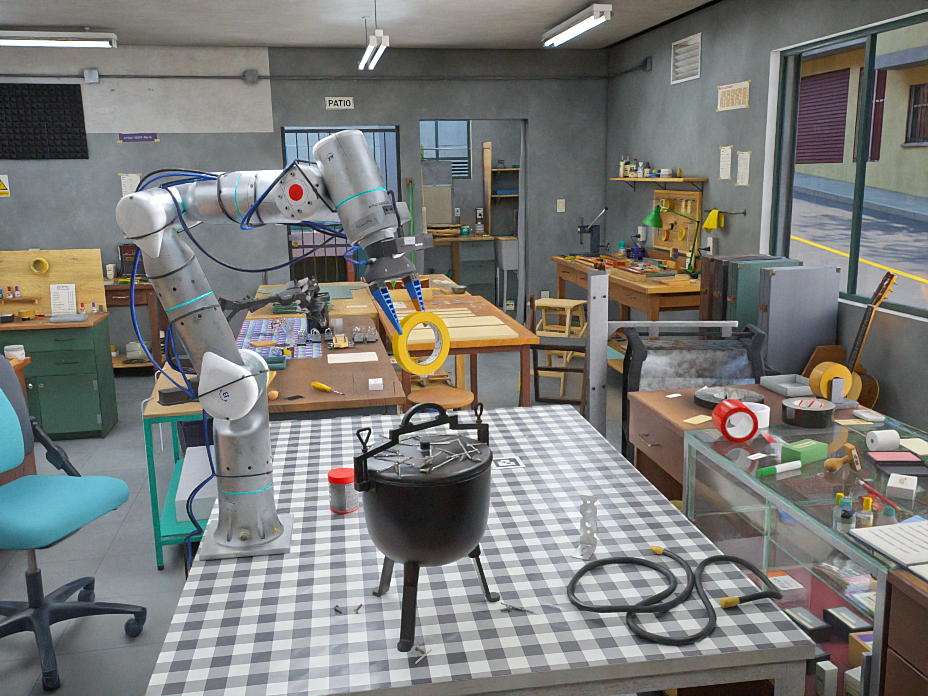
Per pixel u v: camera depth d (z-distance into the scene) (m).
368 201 1.522
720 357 4.106
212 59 7.305
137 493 4.587
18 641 3.159
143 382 7.049
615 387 6.592
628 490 2.263
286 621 1.637
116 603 3.166
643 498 2.207
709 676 1.523
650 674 1.492
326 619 1.641
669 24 6.556
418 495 1.483
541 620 1.621
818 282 4.522
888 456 2.047
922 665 1.451
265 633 1.596
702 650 1.514
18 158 7.174
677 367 4.123
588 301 4.367
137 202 1.704
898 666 1.511
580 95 7.921
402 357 1.545
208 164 7.463
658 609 1.630
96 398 5.485
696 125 6.189
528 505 2.174
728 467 2.076
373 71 7.555
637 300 5.712
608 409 5.995
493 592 1.712
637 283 5.652
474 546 1.572
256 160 7.526
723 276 4.988
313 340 4.113
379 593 1.717
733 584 1.749
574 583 1.740
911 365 4.100
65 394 5.447
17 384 3.194
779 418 2.414
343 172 1.521
